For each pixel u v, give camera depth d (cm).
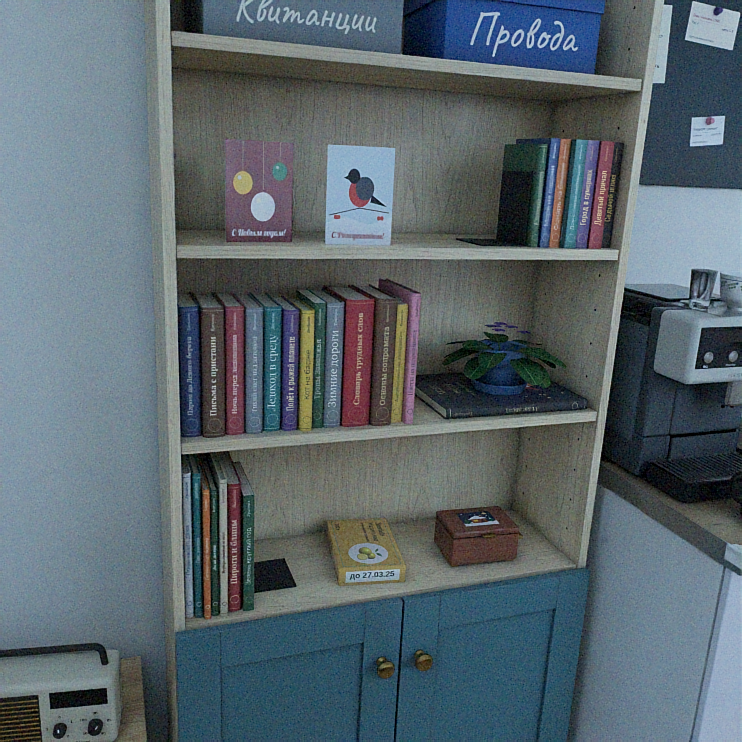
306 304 118.9
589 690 156.9
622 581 144.8
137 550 145.3
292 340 115.3
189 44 97.4
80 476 137.6
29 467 134.1
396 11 107.3
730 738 130.2
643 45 120.6
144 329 134.3
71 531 139.9
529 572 141.5
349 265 139.8
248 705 126.5
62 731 121.4
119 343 133.5
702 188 166.8
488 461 162.6
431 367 151.5
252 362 113.9
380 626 130.3
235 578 123.1
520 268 152.2
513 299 153.6
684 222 167.7
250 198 111.1
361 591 132.4
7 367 128.3
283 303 120.5
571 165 123.2
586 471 140.6
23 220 123.0
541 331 153.2
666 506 131.3
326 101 130.2
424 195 141.0
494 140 142.7
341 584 133.6
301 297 123.2
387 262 142.2
